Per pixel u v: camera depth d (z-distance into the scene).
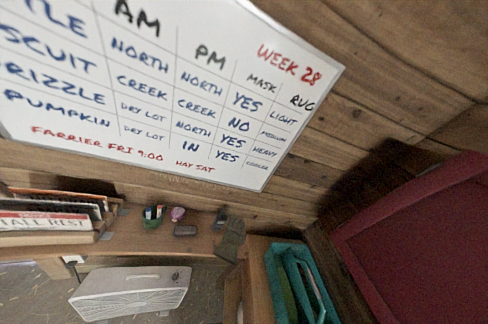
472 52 0.488
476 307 0.376
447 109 0.595
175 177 0.684
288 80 0.458
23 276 1.138
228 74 0.434
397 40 0.441
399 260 0.476
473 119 0.583
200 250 0.715
